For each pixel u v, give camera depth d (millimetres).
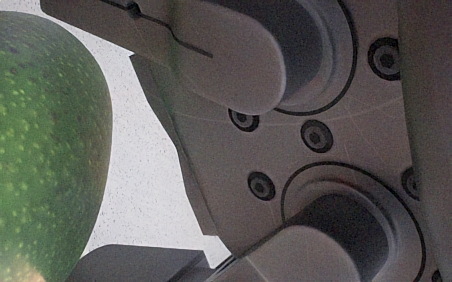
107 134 154
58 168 127
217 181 97
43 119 127
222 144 93
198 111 93
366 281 78
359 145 78
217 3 71
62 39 155
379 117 75
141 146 2510
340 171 82
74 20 91
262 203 93
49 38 150
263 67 71
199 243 2943
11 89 125
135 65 98
